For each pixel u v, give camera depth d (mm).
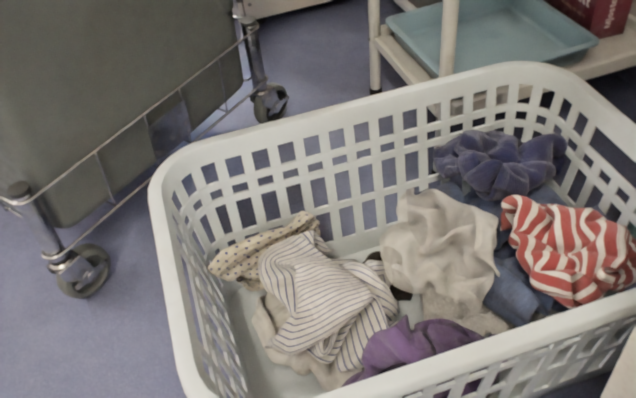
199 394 523
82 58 771
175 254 647
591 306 553
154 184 719
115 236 1012
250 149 786
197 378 534
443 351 604
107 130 847
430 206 747
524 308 677
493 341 536
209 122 1215
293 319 715
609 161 1045
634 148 717
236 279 826
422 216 723
